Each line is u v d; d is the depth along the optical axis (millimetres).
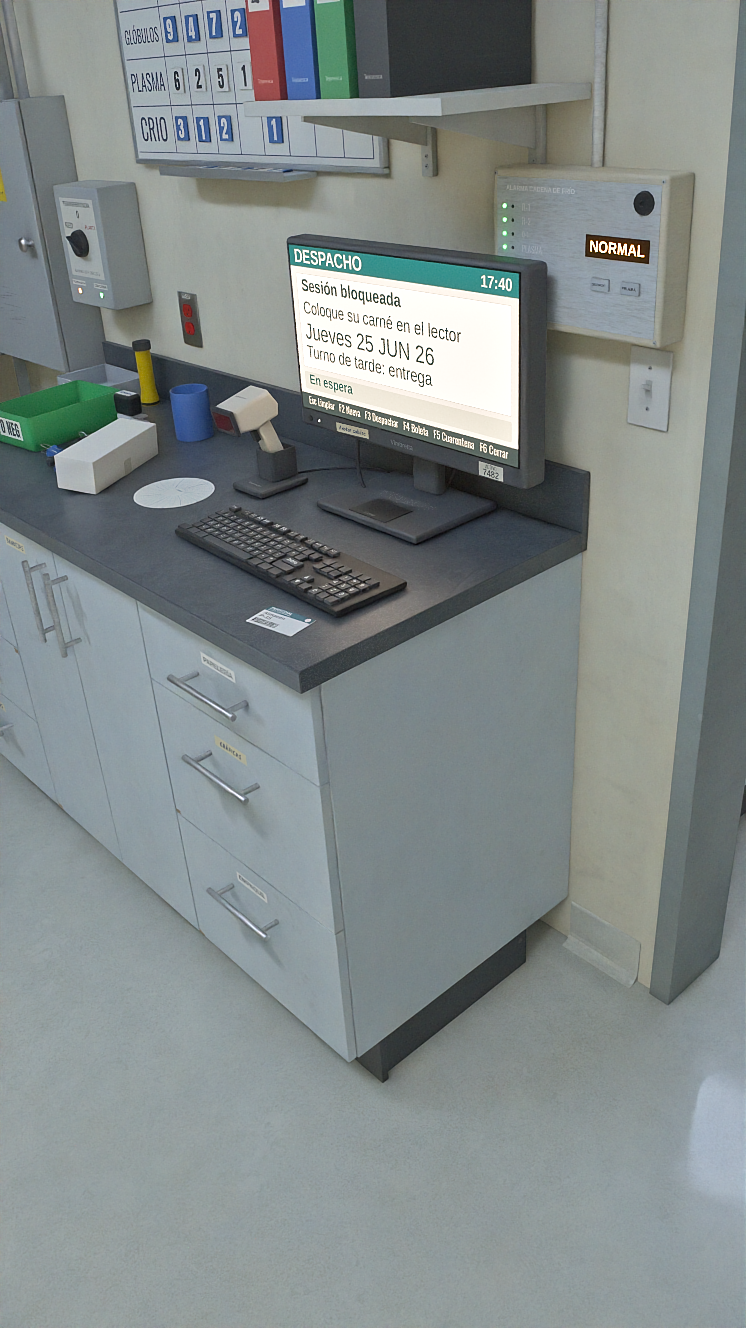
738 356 1411
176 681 1649
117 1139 1839
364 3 1300
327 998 1781
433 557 1681
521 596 1692
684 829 1815
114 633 1865
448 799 1746
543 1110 1841
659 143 1389
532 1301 1555
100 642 1928
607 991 2062
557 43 1441
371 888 1687
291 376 2173
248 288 2168
